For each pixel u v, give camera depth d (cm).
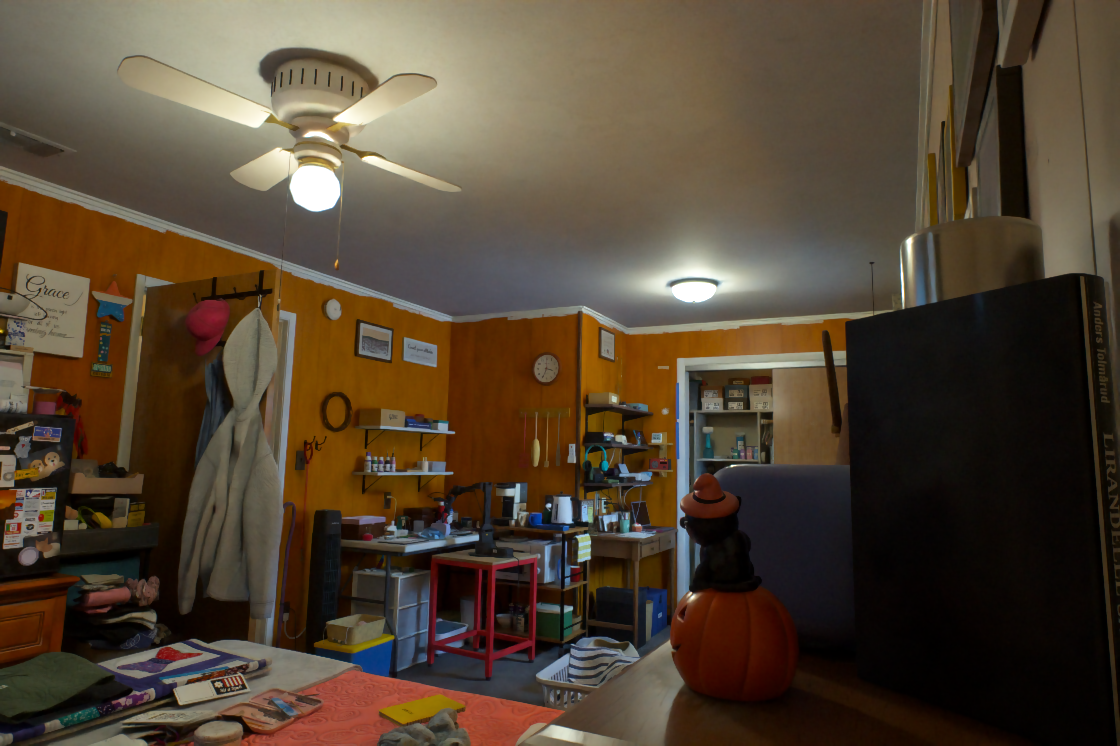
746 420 628.8
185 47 196.0
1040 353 27.5
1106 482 25.8
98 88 219.4
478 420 539.2
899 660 32.2
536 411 515.4
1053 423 26.9
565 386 509.1
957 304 30.9
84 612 256.2
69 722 162.6
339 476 445.6
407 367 511.1
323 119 202.7
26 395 260.4
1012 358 28.5
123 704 173.5
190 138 252.8
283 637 401.1
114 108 231.9
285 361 410.3
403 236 359.5
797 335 529.6
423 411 526.0
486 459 531.4
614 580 548.4
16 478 240.5
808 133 238.1
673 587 541.8
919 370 32.4
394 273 432.5
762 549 39.7
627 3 172.8
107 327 318.6
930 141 225.2
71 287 302.5
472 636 478.9
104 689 180.1
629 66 200.3
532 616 436.6
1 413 237.7
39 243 295.2
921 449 32.0
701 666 30.6
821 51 190.9
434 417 538.0
